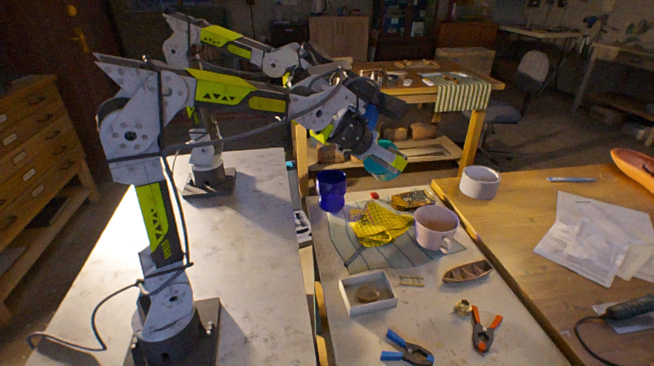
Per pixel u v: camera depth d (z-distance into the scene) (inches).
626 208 35.96
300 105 18.81
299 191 84.60
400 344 23.18
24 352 54.25
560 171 42.86
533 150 118.45
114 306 25.19
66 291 64.77
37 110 68.98
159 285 18.76
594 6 160.06
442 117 146.01
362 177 102.04
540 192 38.64
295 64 29.62
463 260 30.38
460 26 182.70
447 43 186.45
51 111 73.08
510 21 198.93
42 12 75.64
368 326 24.61
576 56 171.77
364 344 23.40
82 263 71.09
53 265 70.56
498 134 130.42
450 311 25.74
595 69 162.26
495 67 216.92
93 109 88.32
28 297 63.53
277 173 42.31
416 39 183.05
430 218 32.93
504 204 36.57
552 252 30.12
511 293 27.23
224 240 31.54
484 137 107.33
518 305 26.23
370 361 22.37
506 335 24.03
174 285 19.09
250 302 25.55
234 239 31.66
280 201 37.04
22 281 66.84
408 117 145.86
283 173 42.32
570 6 172.71
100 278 27.52
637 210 35.72
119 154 14.69
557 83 184.12
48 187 70.09
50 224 74.27
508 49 201.46
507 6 197.49
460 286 27.83
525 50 205.82
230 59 150.23
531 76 94.74
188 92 15.15
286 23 165.62
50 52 79.70
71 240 77.25
